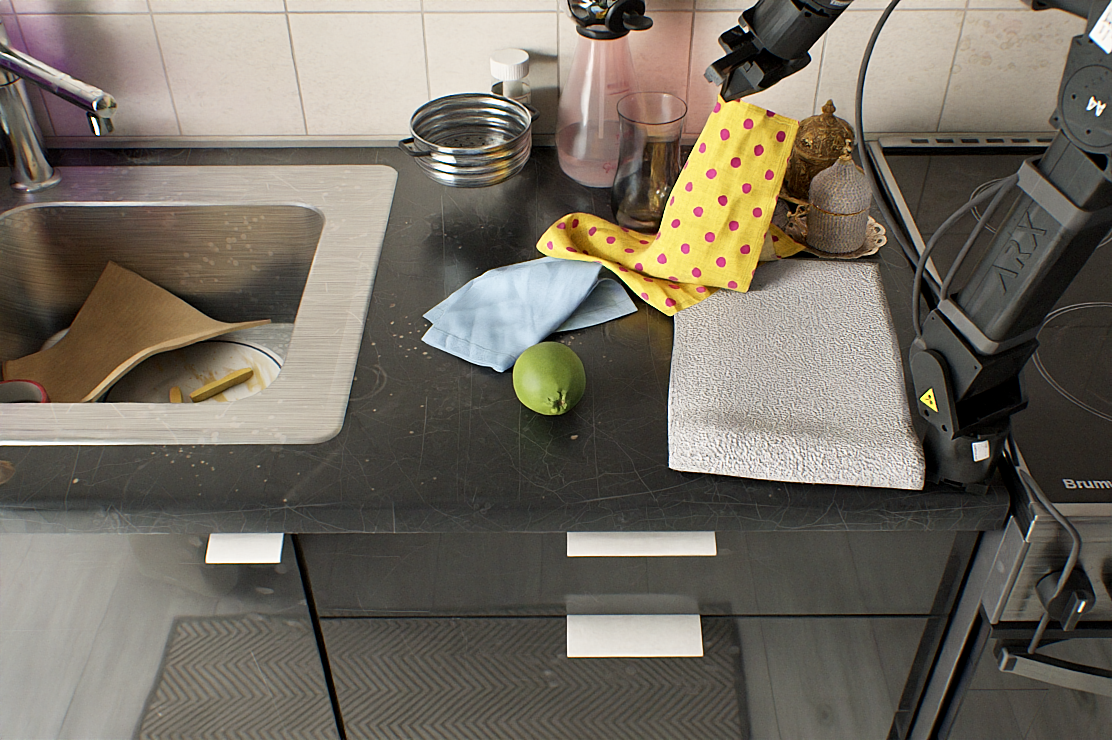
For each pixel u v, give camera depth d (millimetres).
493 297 1100
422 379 1015
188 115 1334
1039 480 891
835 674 1095
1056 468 901
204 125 1343
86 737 1156
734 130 1027
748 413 945
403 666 1085
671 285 1086
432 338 1056
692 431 914
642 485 910
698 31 1267
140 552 965
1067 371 996
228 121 1339
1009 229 756
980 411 890
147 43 1275
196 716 1131
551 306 1074
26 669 1077
